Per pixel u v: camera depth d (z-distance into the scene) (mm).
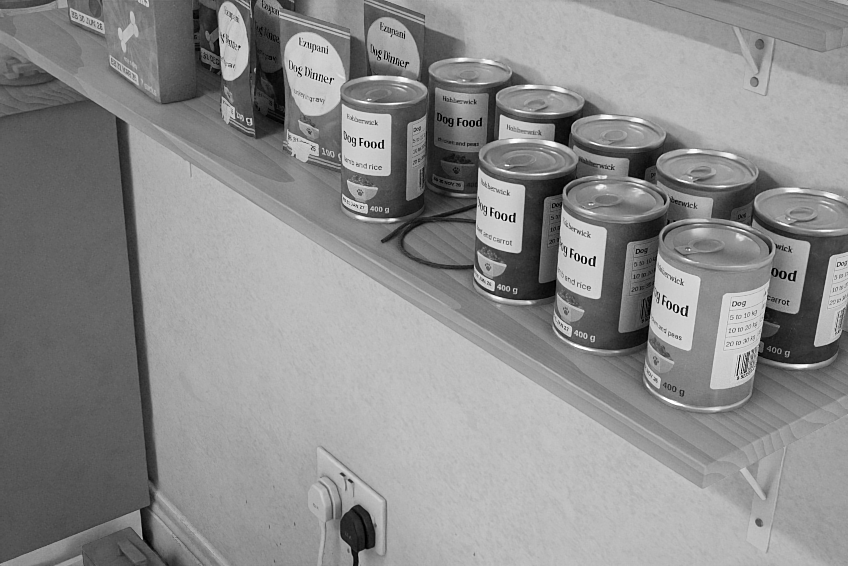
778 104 962
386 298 1471
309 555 1812
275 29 1294
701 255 830
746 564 1118
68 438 2057
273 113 1338
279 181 1196
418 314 1427
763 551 1093
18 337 1933
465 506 1454
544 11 1137
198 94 1407
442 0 1247
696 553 1166
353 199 1117
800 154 958
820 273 878
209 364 1912
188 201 1822
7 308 1903
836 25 845
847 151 924
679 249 836
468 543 1470
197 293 1880
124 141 1945
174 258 1912
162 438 2144
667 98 1048
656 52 1045
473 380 1376
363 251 1068
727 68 991
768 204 910
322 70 1185
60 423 2037
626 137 1020
